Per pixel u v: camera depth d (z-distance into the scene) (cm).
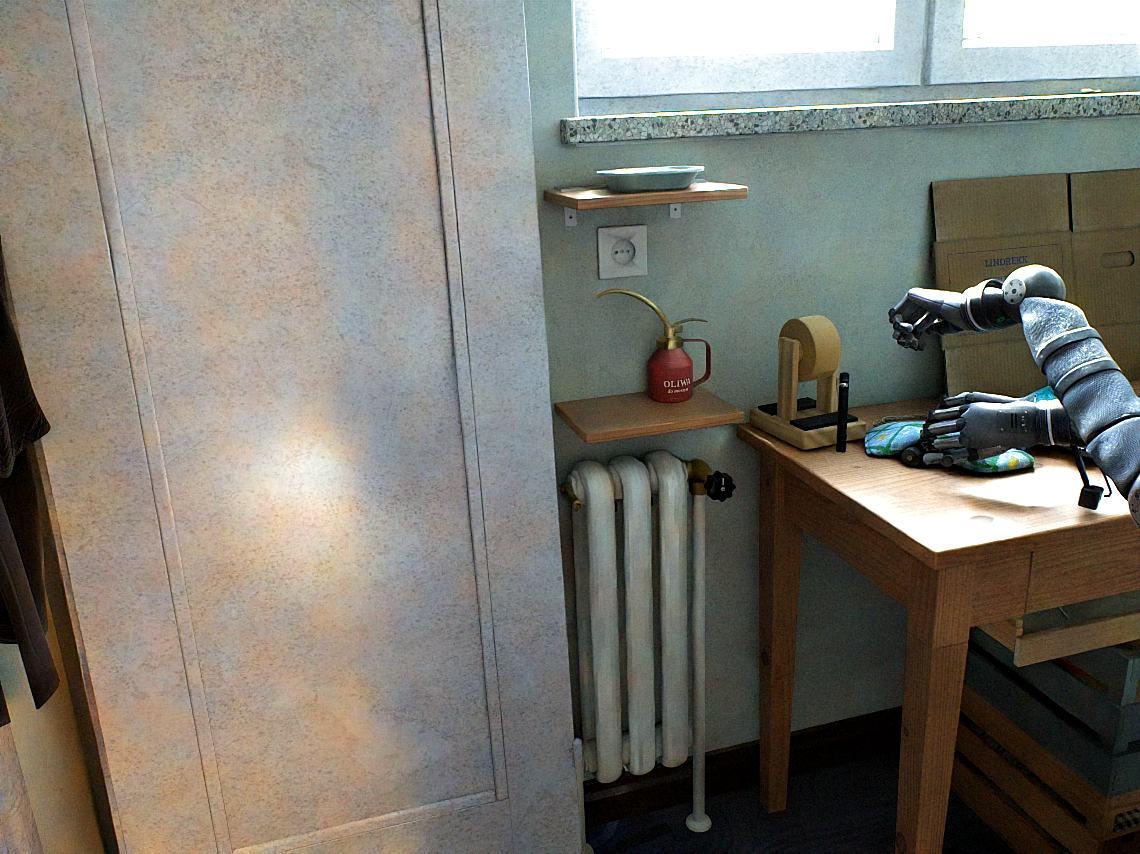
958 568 118.2
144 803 136.0
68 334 119.8
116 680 131.0
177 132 119.2
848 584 180.4
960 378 163.1
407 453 136.8
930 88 174.5
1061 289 115.3
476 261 132.5
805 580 177.2
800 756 187.0
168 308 123.4
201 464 128.9
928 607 120.4
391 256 130.0
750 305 157.5
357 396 132.9
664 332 149.0
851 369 166.8
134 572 128.5
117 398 123.1
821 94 168.6
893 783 184.8
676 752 163.4
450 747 149.2
